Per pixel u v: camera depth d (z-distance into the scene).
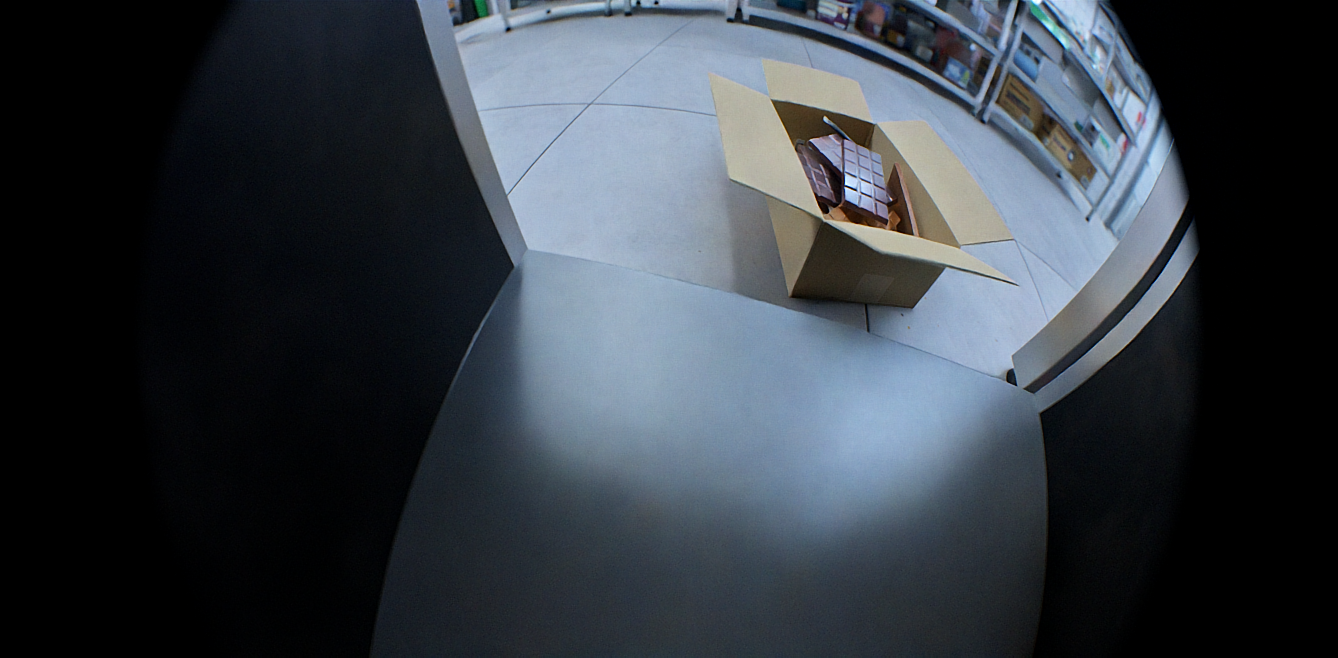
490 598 0.164
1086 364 0.139
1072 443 0.144
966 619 0.134
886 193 0.370
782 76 0.441
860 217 0.371
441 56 0.132
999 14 0.581
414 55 0.113
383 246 0.145
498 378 0.240
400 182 0.143
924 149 0.362
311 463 0.105
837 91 0.438
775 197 0.273
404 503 0.187
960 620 0.135
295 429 0.095
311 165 0.080
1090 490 0.100
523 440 0.218
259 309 0.068
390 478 0.173
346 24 0.059
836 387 0.236
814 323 0.264
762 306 0.272
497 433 0.220
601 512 0.197
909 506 0.189
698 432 0.222
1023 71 0.654
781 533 0.189
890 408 0.226
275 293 0.077
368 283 0.140
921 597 0.154
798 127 0.467
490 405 0.230
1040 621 0.098
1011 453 0.195
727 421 0.226
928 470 0.200
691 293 0.278
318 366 0.111
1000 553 0.153
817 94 0.436
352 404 0.138
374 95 0.101
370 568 0.144
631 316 0.267
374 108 0.105
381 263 0.146
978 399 0.225
